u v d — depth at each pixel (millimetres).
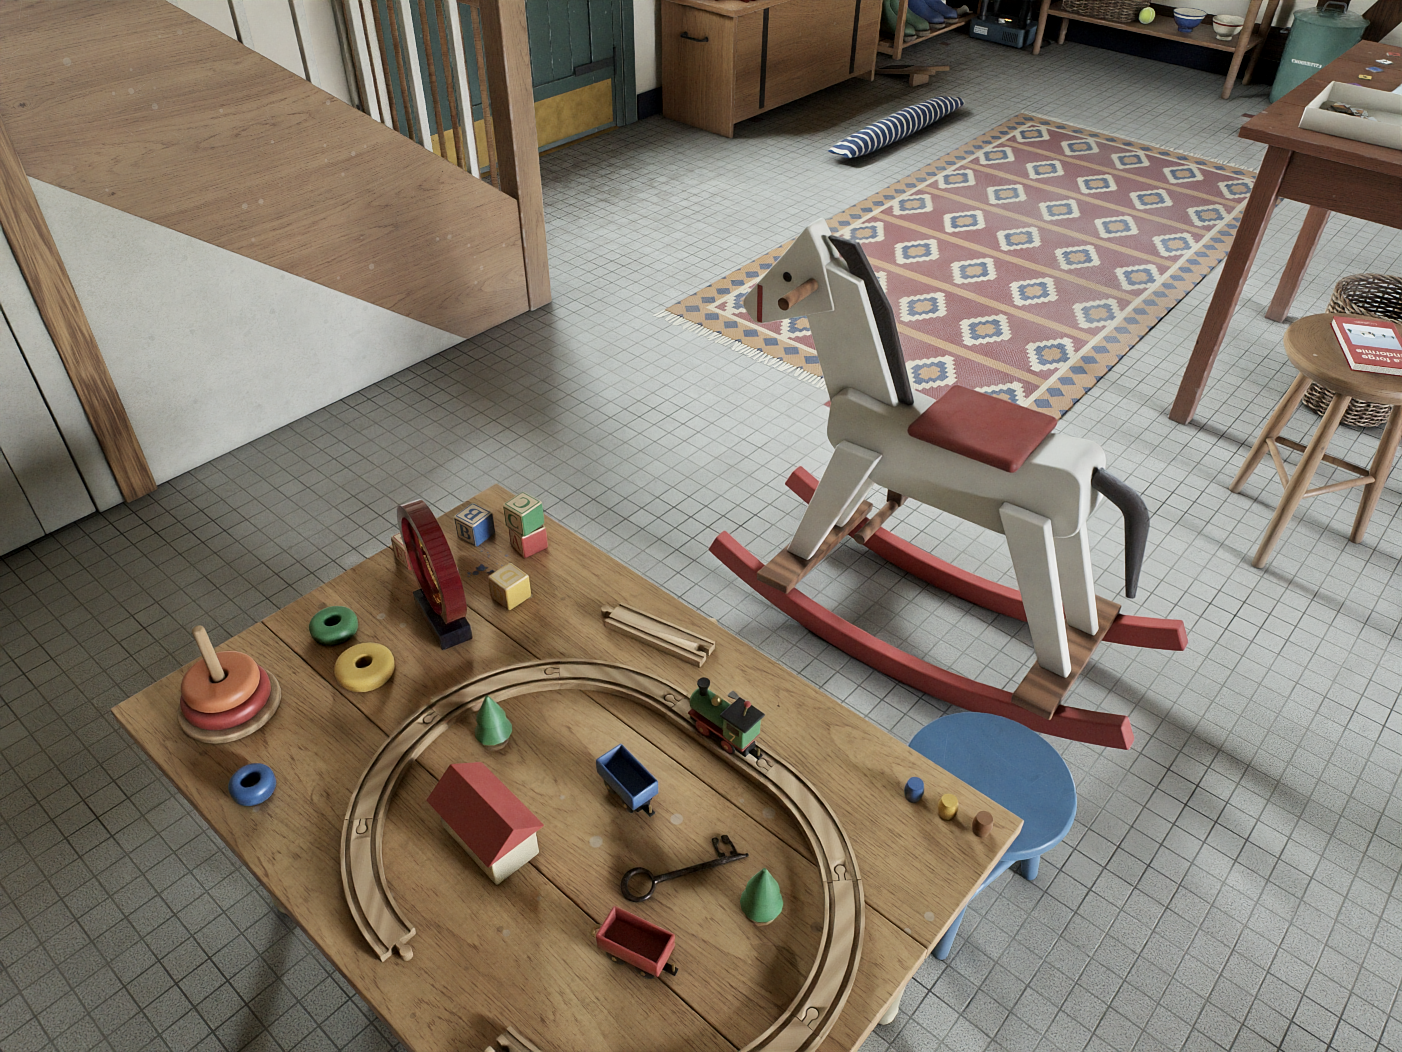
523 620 1365
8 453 2031
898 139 3965
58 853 1606
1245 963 1500
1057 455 1597
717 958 1017
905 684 1894
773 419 2538
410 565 1358
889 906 1062
